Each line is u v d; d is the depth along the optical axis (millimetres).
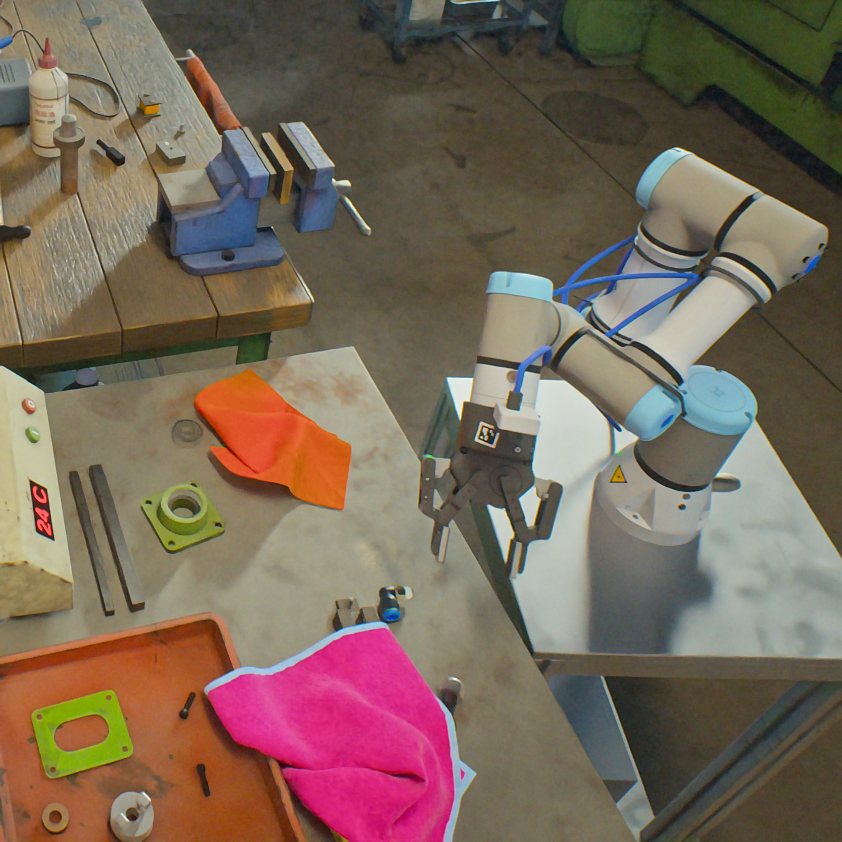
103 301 1360
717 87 3445
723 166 3045
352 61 3636
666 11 3362
